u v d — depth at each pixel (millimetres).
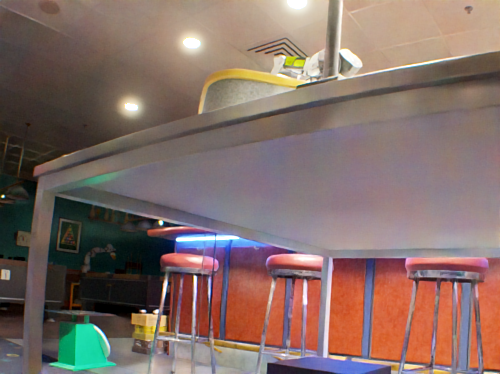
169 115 5562
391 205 984
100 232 10785
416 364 2579
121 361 3081
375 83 450
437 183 785
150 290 7048
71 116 5523
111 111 5394
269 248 3198
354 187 849
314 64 1053
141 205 1053
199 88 4782
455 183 776
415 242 1531
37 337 812
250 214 1180
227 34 3702
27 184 8966
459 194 850
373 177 774
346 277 2861
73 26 3410
